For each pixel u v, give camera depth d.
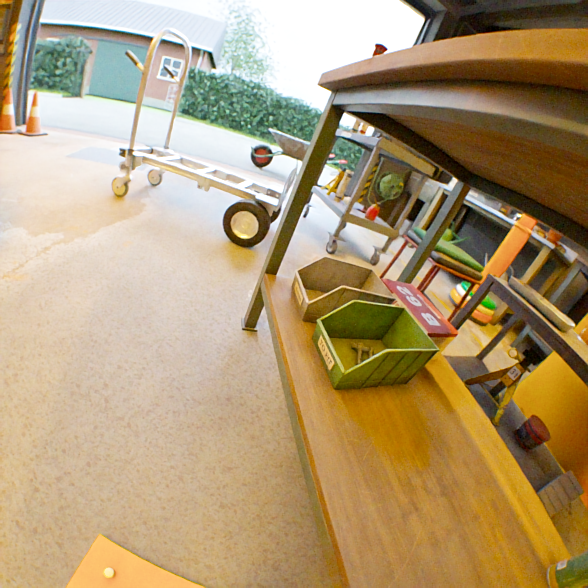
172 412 0.563
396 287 0.765
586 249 0.392
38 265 0.727
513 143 0.294
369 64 0.339
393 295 0.727
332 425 0.425
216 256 1.220
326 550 0.277
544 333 0.536
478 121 0.216
